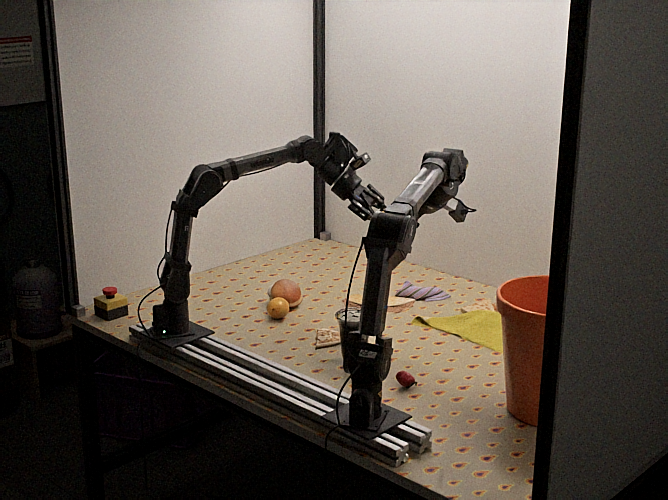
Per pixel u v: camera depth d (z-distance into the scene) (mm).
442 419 2080
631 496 3056
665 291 1784
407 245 1946
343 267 3051
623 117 1509
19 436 3418
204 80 2850
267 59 3014
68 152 2569
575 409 1615
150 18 2665
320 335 2476
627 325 1694
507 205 2782
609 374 1684
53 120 2483
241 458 3276
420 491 1835
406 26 2893
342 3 3053
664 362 1857
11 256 3793
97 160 2641
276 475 3172
